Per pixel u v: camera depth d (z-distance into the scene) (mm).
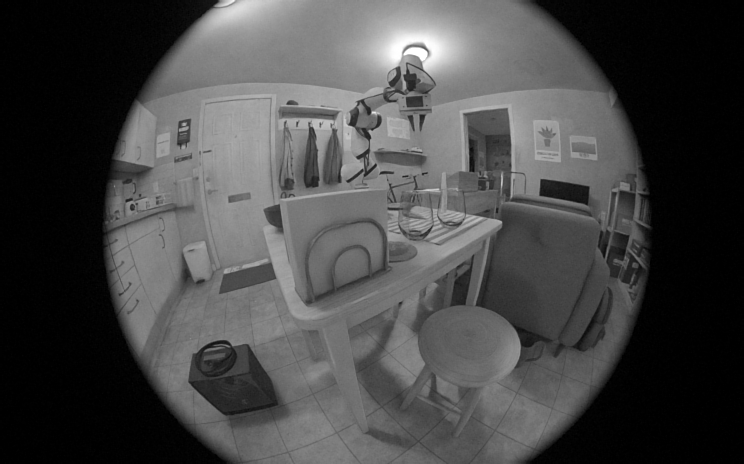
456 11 665
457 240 415
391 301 340
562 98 1203
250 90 1517
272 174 1989
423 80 494
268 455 256
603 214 1139
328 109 2041
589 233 420
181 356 537
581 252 457
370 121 953
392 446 377
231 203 1748
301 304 211
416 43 1195
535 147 1797
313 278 214
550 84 1185
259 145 1807
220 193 1637
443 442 363
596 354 387
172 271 1040
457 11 663
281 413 474
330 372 744
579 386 303
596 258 440
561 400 307
